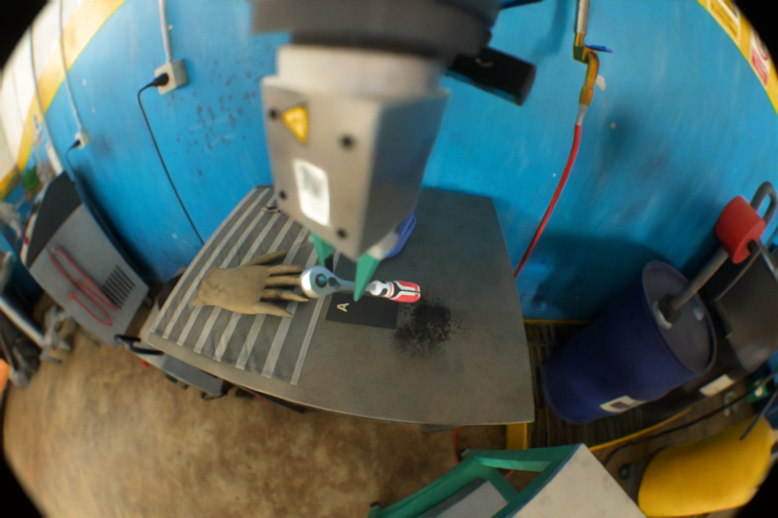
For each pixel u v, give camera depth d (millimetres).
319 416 901
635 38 188
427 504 514
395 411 258
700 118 221
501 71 108
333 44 58
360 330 333
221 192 696
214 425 801
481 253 434
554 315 997
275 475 693
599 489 174
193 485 558
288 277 362
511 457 405
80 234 600
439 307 357
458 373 289
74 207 534
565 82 344
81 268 620
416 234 467
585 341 647
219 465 670
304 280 201
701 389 347
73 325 953
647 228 551
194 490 541
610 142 408
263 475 683
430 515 450
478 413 251
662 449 460
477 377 284
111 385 768
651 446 568
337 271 404
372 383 282
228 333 318
